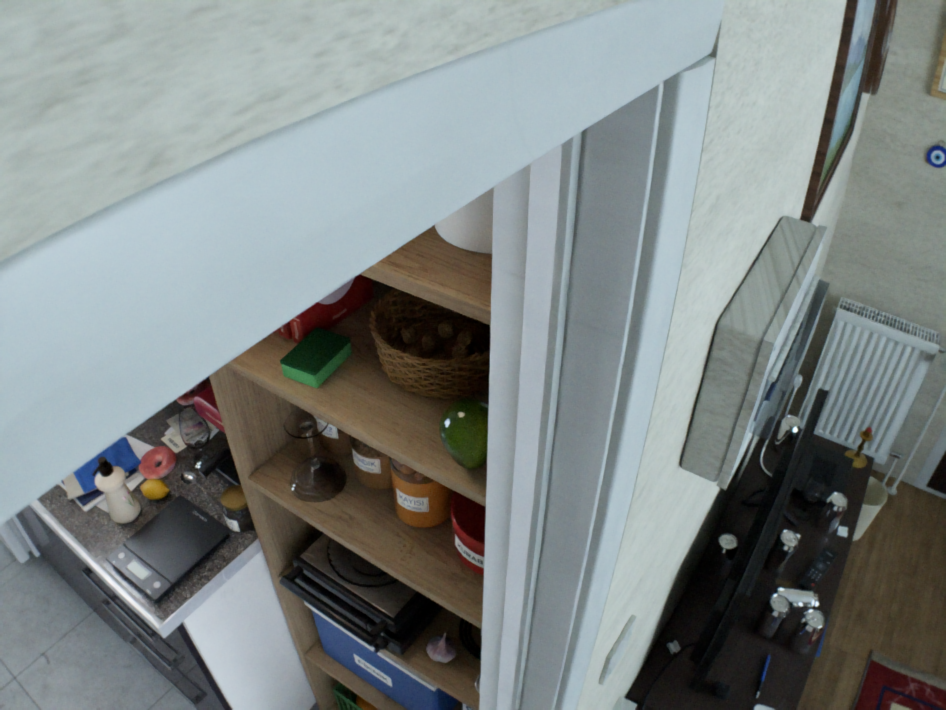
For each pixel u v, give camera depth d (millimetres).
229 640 1470
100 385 127
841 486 2059
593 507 573
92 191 111
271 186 147
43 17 92
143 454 1627
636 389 500
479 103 202
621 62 277
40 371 114
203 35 118
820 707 1942
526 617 701
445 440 855
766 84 541
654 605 1248
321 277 175
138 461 1569
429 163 192
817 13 678
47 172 103
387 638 1316
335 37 146
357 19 149
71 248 112
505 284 505
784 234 830
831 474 2104
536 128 239
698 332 618
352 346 1117
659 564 1038
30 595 2256
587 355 495
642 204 410
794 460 1569
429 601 1377
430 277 753
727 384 708
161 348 138
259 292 157
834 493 1931
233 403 1195
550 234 445
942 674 1973
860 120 1979
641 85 311
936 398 2435
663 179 400
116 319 125
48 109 99
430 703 1462
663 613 1535
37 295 109
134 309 127
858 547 2438
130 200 119
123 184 116
